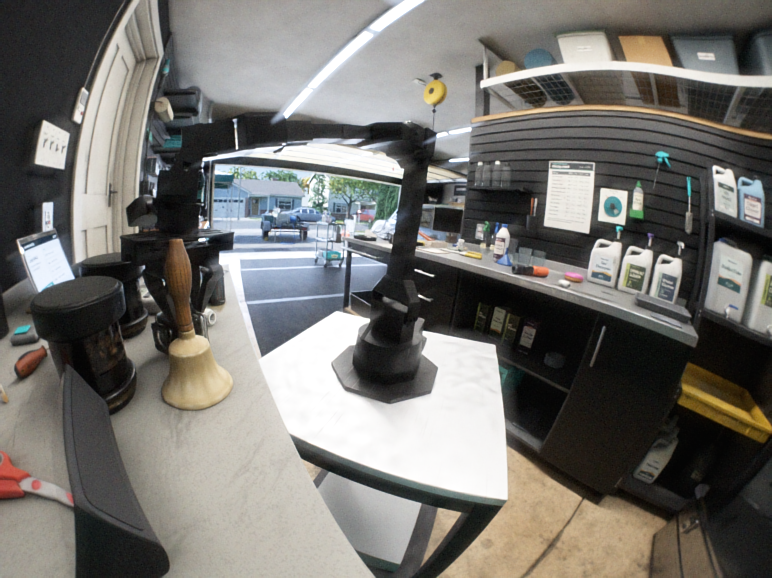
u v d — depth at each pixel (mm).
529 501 808
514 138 1587
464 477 273
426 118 3191
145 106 1163
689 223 645
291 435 331
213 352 319
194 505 118
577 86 1099
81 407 94
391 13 1191
